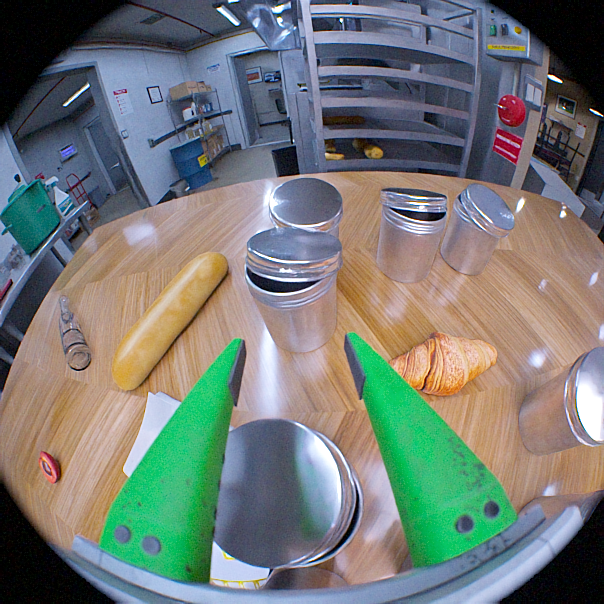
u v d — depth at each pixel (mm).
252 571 91
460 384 183
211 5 1023
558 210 441
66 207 769
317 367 247
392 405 61
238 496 89
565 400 101
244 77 3282
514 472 135
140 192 2154
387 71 504
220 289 335
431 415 55
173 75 2144
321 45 473
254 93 5115
